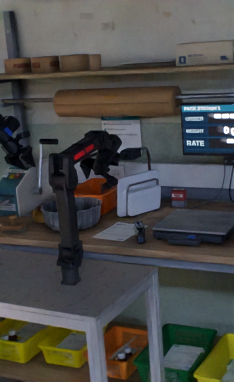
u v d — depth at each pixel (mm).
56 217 2709
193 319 3317
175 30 2991
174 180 3123
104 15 3128
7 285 2335
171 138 3129
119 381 2870
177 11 2965
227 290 3193
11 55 3352
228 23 2876
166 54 3038
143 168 3180
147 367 2751
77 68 3008
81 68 3015
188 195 3126
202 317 3291
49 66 3078
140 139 3194
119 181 2849
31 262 2551
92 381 2083
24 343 3035
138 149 2911
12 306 2169
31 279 2374
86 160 2538
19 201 3037
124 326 3393
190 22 2951
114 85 3194
